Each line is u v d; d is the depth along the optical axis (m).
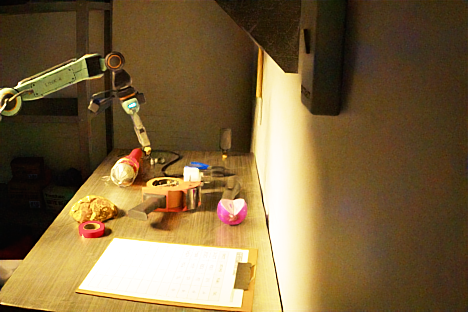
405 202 0.263
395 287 0.269
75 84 1.928
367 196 0.339
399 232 0.270
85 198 1.092
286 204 0.790
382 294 0.291
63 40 1.868
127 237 0.991
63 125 1.982
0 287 1.014
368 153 0.341
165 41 1.886
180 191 1.152
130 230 1.025
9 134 1.986
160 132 2.004
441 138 0.217
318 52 0.410
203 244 0.980
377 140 0.320
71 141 2.005
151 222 1.073
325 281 0.464
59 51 1.882
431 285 0.218
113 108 1.966
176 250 0.939
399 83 0.277
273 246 0.965
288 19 0.671
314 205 0.544
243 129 2.009
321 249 0.493
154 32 1.873
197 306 0.753
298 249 0.645
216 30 1.878
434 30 0.223
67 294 0.759
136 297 0.766
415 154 0.251
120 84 1.032
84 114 1.582
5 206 1.792
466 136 0.191
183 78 1.935
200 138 2.016
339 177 0.429
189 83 1.943
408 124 0.262
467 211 0.187
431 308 0.214
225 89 1.954
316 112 0.426
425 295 0.224
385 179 0.301
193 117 1.987
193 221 1.090
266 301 0.781
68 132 1.992
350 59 0.395
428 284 0.222
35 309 0.706
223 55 1.910
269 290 0.815
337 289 0.413
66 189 1.766
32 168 1.779
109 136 1.997
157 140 2.014
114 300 0.757
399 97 0.277
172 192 1.135
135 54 1.898
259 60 1.373
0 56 1.875
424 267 0.229
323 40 0.406
